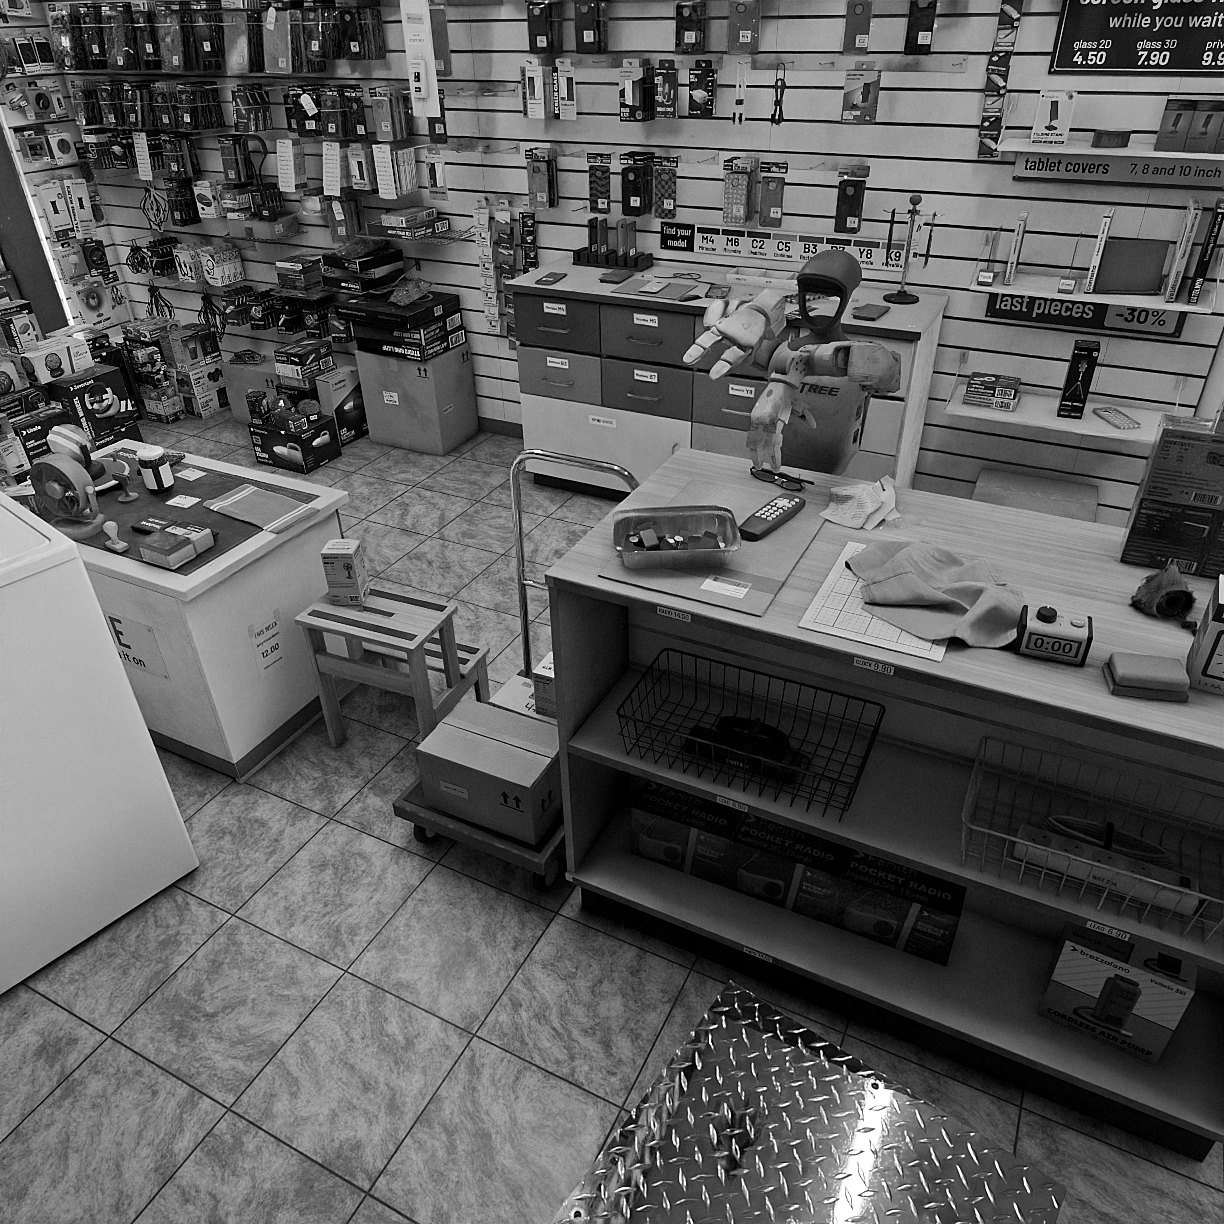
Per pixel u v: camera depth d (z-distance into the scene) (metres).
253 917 2.144
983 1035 1.719
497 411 4.411
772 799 1.707
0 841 1.857
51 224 4.585
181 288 4.967
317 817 2.403
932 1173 1.278
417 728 2.688
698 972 2.001
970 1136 1.318
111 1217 1.619
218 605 2.288
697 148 3.398
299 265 4.216
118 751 1.986
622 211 3.491
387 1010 1.940
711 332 1.681
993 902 1.911
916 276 3.264
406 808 2.196
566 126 3.566
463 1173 1.668
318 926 2.119
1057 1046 1.698
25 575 1.716
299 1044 1.880
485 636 3.069
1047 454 3.363
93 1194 1.651
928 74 2.947
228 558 2.286
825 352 1.763
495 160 3.771
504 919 2.126
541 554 3.512
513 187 3.794
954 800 1.696
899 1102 1.360
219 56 3.913
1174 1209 1.596
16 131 4.460
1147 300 2.809
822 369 1.787
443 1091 1.794
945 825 1.645
